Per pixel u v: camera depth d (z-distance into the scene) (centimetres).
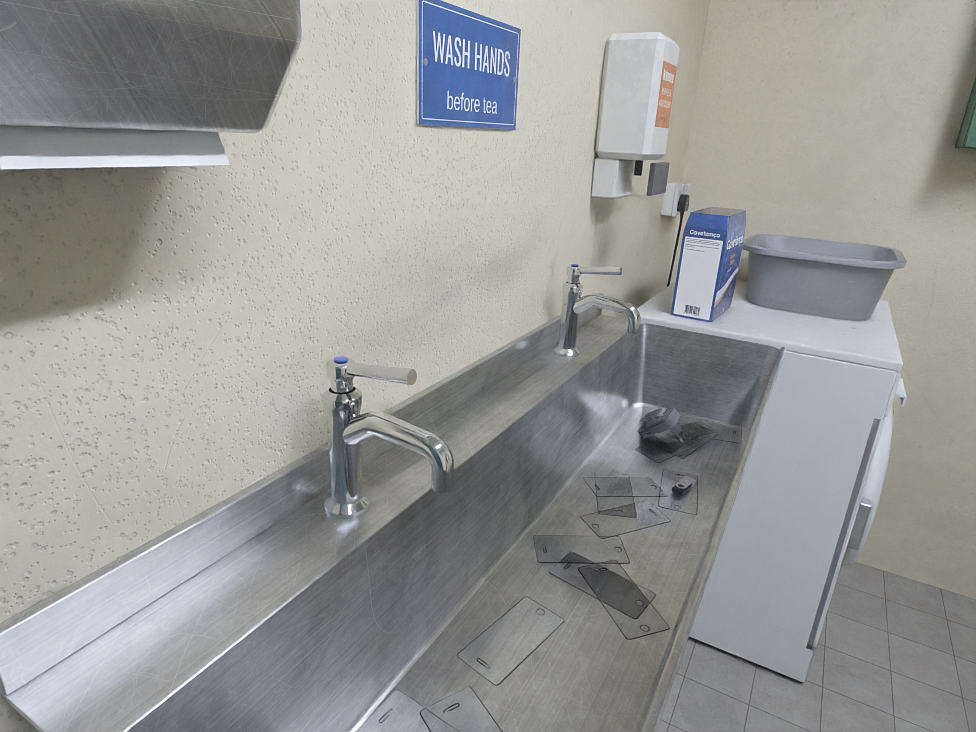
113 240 42.6
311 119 55.7
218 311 51.3
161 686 43.0
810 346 125.2
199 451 52.6
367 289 67.6
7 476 39.9
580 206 117.9
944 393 169.4
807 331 134.9
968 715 142.7
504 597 78.9
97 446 44.7
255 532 58.9
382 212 67.1
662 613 77.5
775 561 141.9
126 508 47.8
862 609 174.3
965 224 156.5
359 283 66.3
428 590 70.5
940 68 150.2
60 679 43.1
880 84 156.8
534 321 110.2
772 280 149.5
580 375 106.5
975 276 158.5
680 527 95.1
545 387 97.7
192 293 48.8
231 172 49.6
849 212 168.2
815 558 137.1
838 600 177.3
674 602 79.5
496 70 80.6
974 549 176.8
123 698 41.9
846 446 127.1
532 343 108.5
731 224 132.6
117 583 47.1
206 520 53.4
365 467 72.1
